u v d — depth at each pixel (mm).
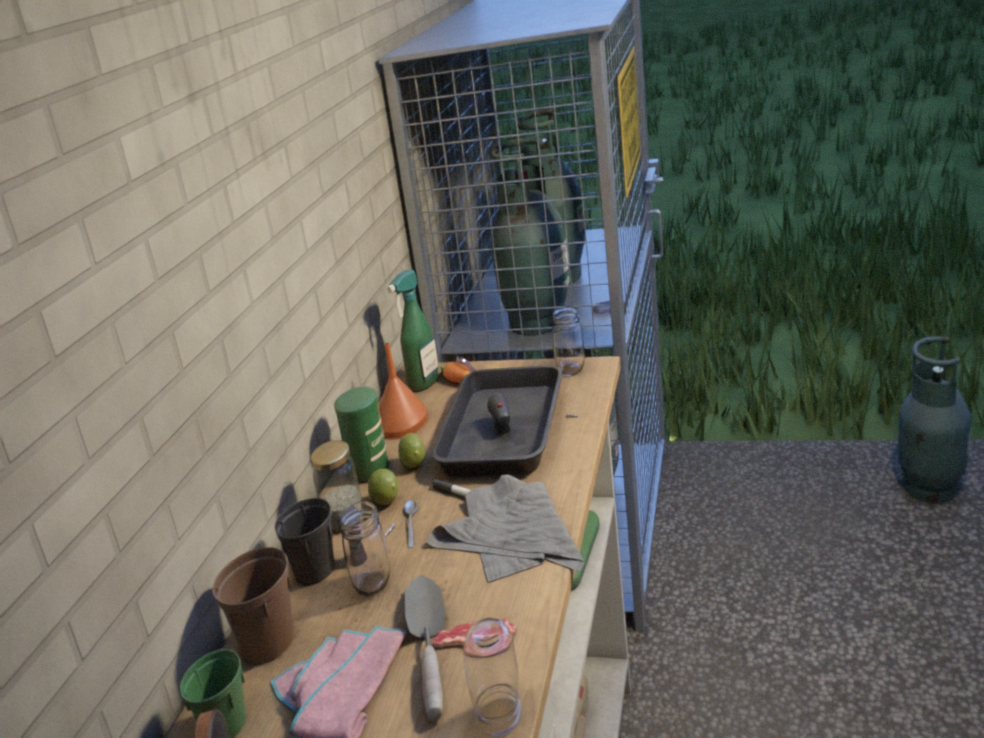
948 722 2224
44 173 1152
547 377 2039
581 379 2059
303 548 1550
